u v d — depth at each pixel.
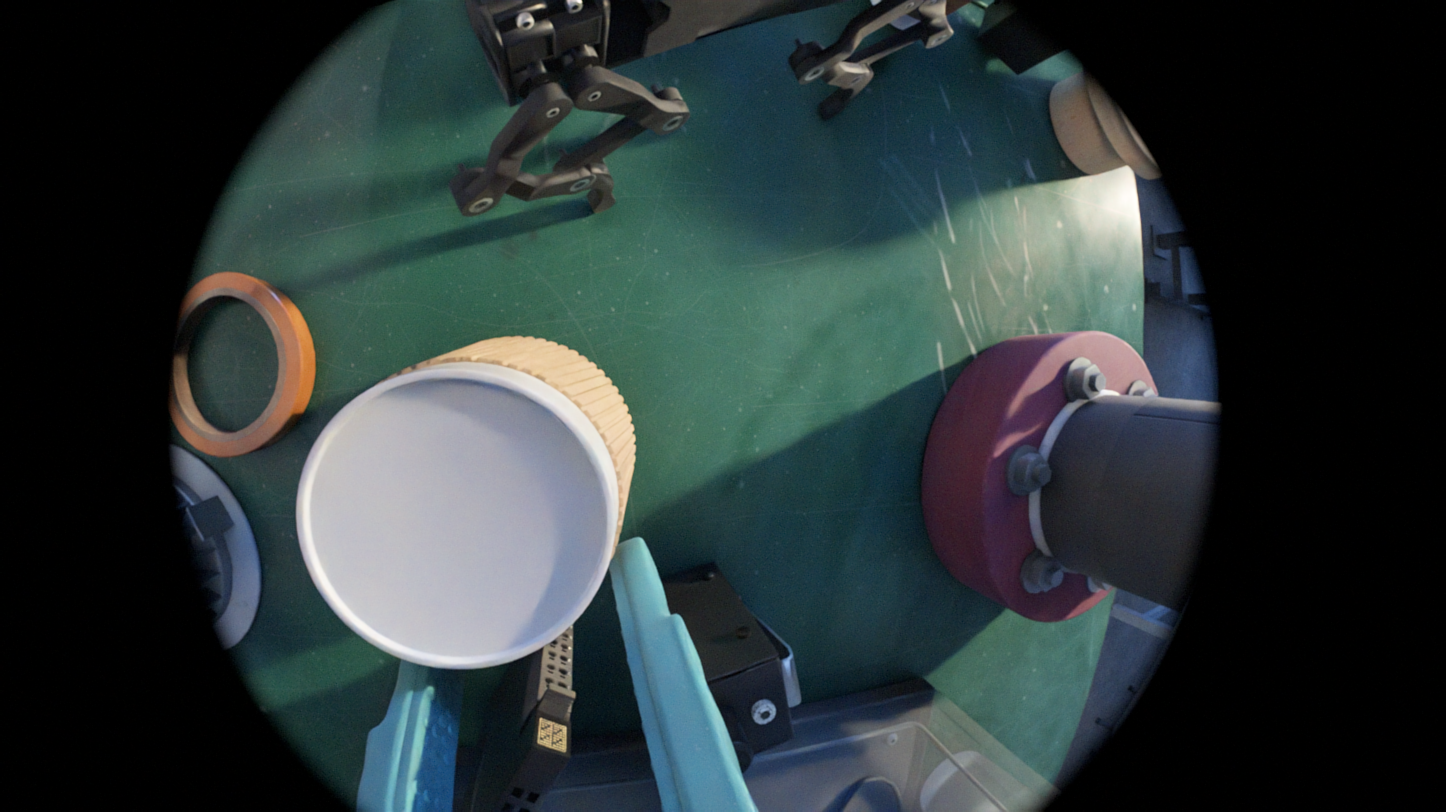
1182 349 1.427
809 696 0.255
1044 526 0.216
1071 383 0.218
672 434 0.222
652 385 0.218
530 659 0.178
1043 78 0.259
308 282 0.178
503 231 0.196
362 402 0.092
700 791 0.070
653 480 0.222
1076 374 0.216
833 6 0.221
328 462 0.093
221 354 0.171
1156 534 0.158
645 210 0.209
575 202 0.202
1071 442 0.206
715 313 0.221
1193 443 0.151
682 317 0.218
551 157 0.197
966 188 0.249
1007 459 0.214
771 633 0.174
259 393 0.177
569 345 0.207
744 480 0.233
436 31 0.179
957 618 0.276
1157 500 0.159
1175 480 0.153
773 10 0.130
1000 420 0.212
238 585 0.177
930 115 0.240
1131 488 0.171
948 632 0.276
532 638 0.107
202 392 0.170
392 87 0.177
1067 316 0.277
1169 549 0.151
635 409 0.217
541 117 0.112
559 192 0.158
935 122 0.241
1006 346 0.247
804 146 0.224
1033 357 0.218
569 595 0.108
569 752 0.123
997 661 0.290
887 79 0.232
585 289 0.206
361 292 0.184
